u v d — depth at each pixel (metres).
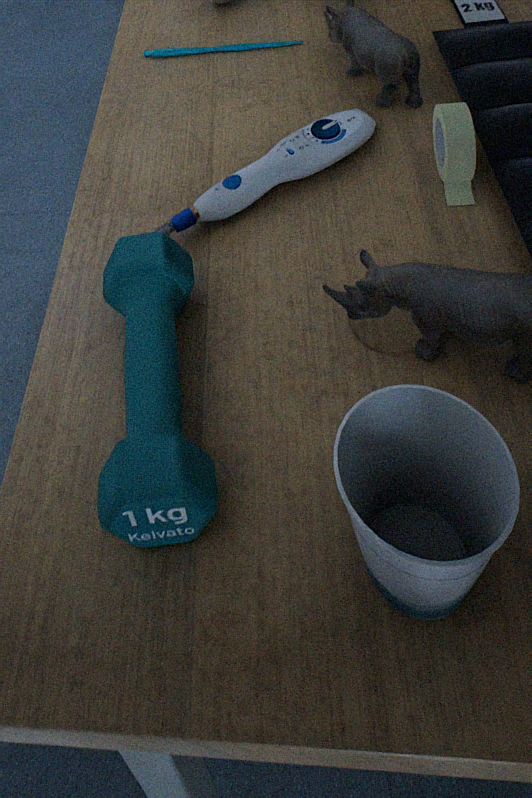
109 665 0.333
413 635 0.321
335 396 0.417
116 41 0.784
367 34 0.613
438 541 0.343
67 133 1.923
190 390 0.436
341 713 0.304
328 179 0.558
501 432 0.384
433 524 0.350
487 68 0.589
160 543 0.364
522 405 0.393
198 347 0.459
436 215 0.510
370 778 0.829
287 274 0.492
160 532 0.357
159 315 0.434
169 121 0.653
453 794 0.806
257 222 0.535
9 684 0.334
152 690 0.322
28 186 1.778
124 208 0.573
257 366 0.441
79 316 0.496
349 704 0.306
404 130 0.587
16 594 0.364
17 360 1.374
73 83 2.113
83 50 2.254
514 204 0.487
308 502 0.373
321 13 0.754
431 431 0.332
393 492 0.355
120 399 0.440
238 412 0.420
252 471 0.391
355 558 0.349
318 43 0.710
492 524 0.306
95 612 0.351
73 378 0.458
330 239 0.510
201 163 0.599
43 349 0.479
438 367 0.419
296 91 0.654
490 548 0.268
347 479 0.322
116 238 0.548
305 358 0.439
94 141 0.649
